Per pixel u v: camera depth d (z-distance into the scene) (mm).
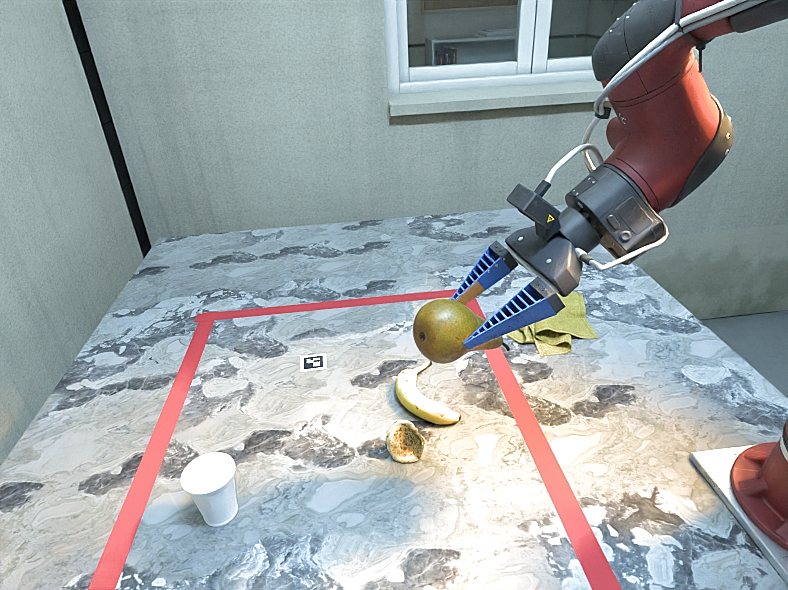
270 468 814
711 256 2290
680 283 2342
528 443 835
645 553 668
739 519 696
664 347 1034
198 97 1727
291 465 818
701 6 448
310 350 1078
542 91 1851
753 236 2265
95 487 797
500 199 2036
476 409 907
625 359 1007
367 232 1588
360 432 872
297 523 728
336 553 686
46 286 1257
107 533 727
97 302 1501
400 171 1933
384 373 1003
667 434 839
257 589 649
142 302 1280
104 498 779
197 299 1281
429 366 1015
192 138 1788
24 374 1141
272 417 912
